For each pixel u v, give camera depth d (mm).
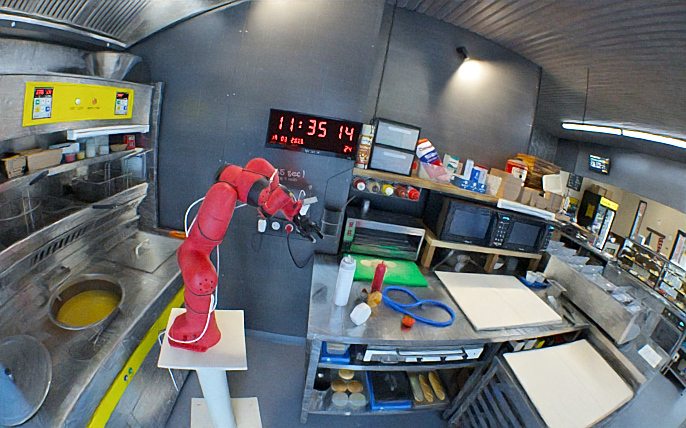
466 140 2161
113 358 606
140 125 1177
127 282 969
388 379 1503
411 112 2062
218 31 1246
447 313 1296
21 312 465
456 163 2064
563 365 995
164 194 1549
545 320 1260
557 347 1151
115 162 1383
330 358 1137
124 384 695
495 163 2244
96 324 671
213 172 1534
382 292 1413
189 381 1381
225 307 1862
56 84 516
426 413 1498
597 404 671
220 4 1164
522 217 1715
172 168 1499
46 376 349
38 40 482
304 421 1303
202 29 1226
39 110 470
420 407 1366
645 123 1585
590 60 1305
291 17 1263
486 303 1407
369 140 1604
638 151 2519
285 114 1419
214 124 1439
